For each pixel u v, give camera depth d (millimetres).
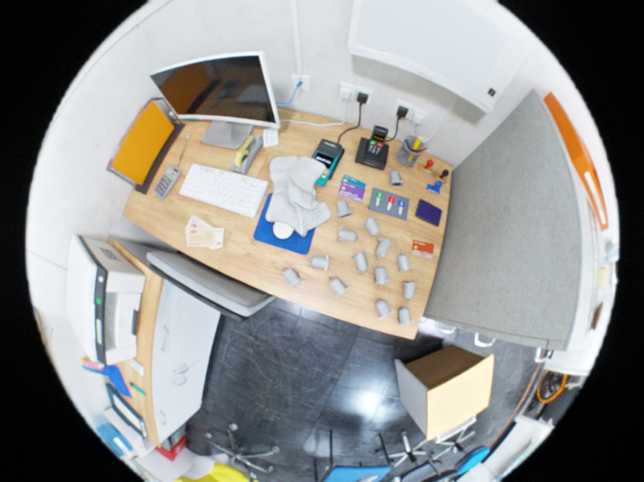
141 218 707
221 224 701
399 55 348
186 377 918
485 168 512
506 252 356
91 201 475
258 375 1284
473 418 698
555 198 201
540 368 1161
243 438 1148
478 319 384
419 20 217
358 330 1353
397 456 1098
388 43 323
